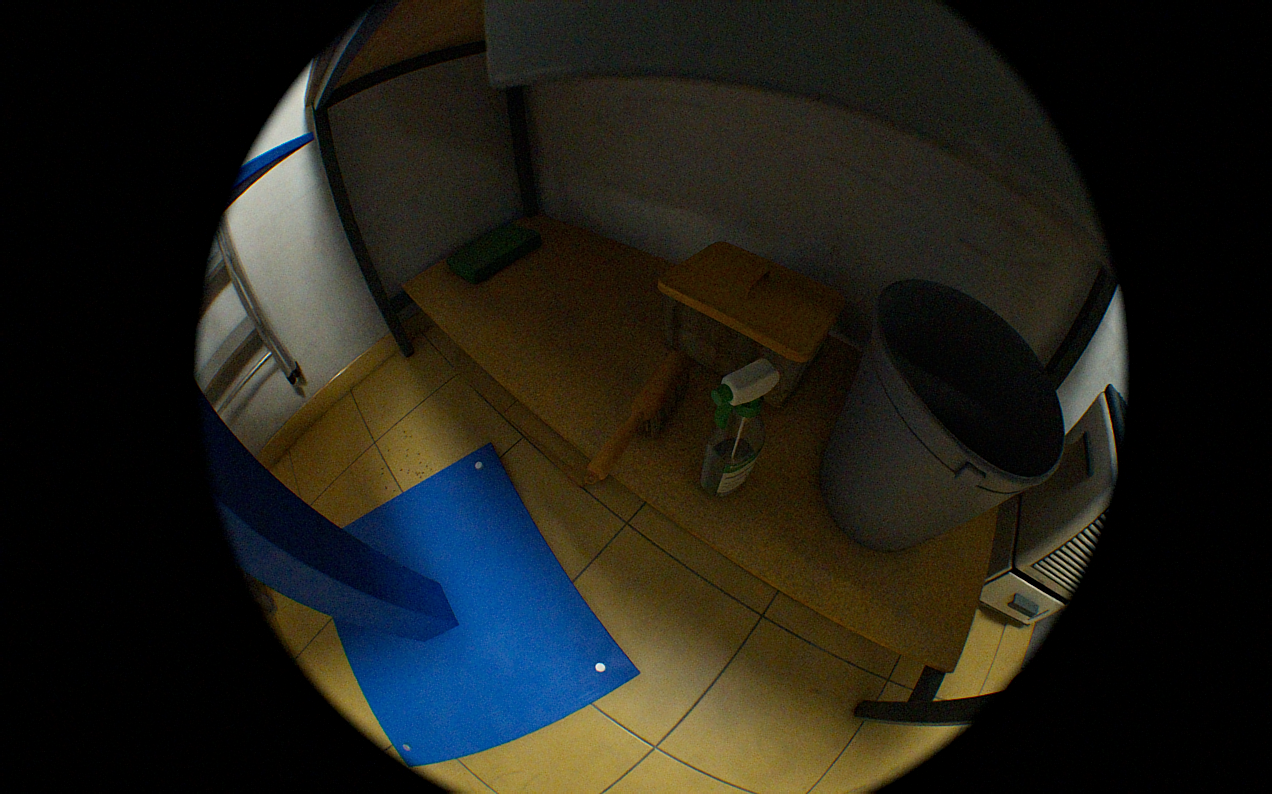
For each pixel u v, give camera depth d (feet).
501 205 3.715
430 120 2.462
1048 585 1.053
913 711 0.903
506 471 2.576
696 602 1.998
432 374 3.206
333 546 0.990
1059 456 0.722
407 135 2.364
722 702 1.546
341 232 2.306
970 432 1.490
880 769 0.958
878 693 1.432
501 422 2.871
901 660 1.563
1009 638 1.358
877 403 1.145
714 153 2.360
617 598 2.009
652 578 2.104
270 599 1.312
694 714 1.498
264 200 1.412
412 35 1.007
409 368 3.255
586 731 1.394
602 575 2.107
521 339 2.491
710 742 1.357
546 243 3.425
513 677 1.562
